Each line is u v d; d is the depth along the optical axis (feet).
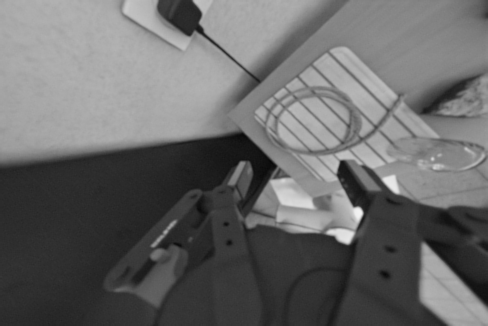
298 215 1.522
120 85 0.700
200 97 1.167
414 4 0.680
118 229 0.836
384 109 0.868
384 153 0.960
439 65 0.725
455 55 0.694
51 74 0.519
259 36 0.900
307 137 1.110
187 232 0.246
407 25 0.713
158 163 1.329
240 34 0.807
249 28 0.803
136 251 0.194
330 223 1.366
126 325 0.636
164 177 1.270
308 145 1.132
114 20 0.478
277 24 0.889
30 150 0.762
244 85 1.384
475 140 0.783
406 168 0.955
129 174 1.089
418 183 2.791
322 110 0.997
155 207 1.051
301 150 1.171
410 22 0.706
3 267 0.547
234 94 1.444
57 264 0.627
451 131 0.804
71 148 0.911
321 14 1.029
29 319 0.515
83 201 0.819
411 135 0.869
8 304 0.509
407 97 0.816
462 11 0.639
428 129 0.830
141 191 1.063
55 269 0.616
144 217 0.962
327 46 0.859
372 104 0.880
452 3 0.640
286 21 0.907
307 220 1.460
